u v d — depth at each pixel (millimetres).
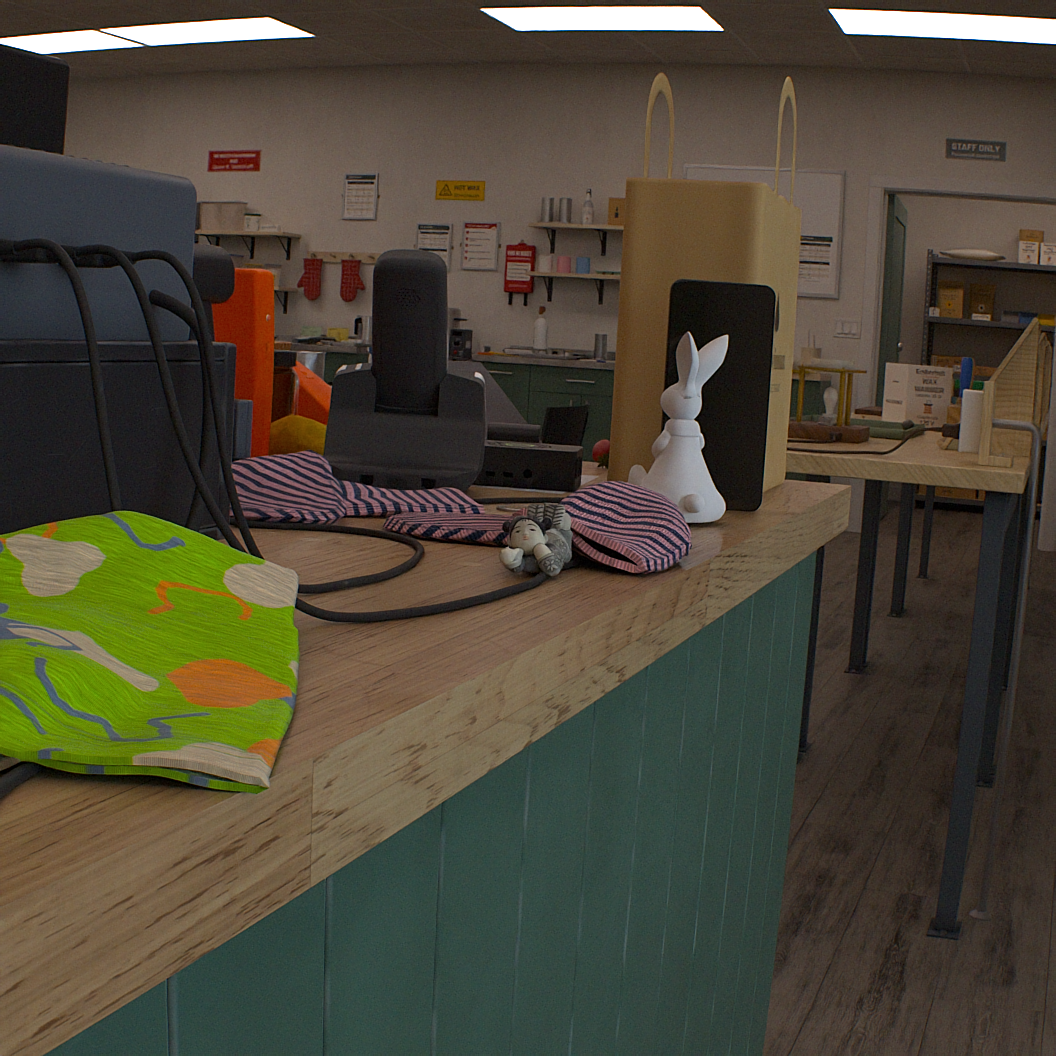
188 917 350
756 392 1076
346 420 1062
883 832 3275
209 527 745
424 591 677
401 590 676
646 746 842
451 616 622
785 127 8855
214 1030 413
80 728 386
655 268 1149
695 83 9015
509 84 9417
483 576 729
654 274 1149
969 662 2621
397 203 9744
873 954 2571
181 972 394
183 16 8204
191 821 349
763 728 1188
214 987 411
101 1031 358
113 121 10441
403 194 9725
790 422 3122
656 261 1148
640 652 715
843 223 8792
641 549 773
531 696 573
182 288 733
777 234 1196
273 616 517
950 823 2654
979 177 8492
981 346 10773
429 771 485
